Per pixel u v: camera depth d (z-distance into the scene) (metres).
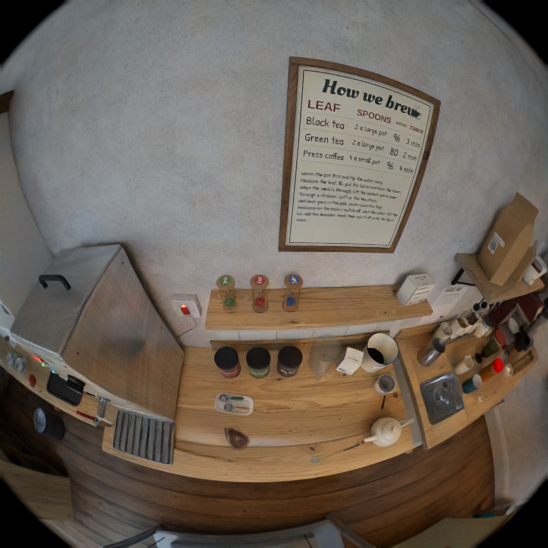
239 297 0.592
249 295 0.599
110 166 0.332
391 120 0.300
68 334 0.237
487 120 0.240
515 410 0.678
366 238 0.506
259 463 0.533
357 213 0.455
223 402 0.699
